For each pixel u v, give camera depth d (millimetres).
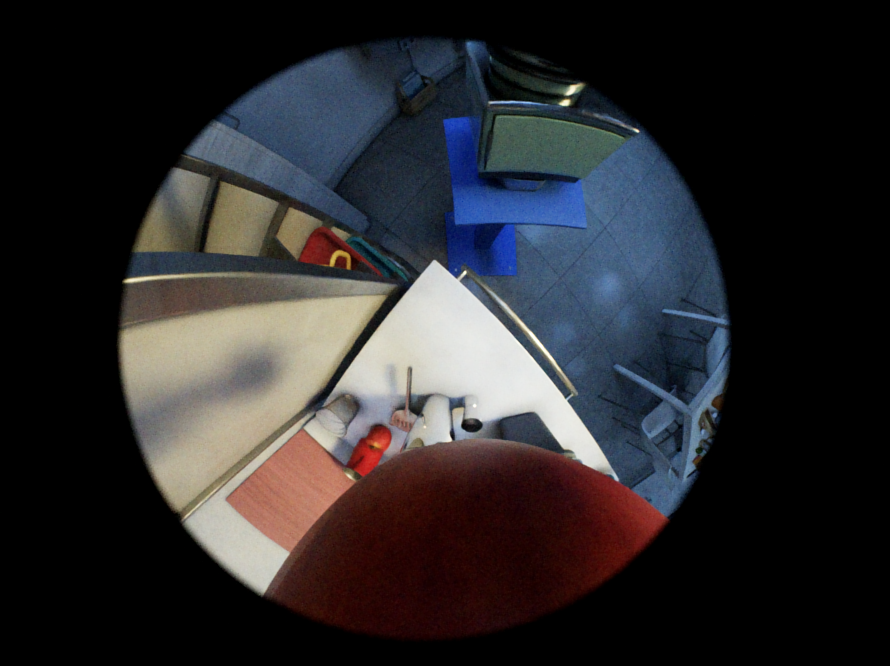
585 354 1005
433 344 296
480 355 283
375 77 388
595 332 943
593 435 1161
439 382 316
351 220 902
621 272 768
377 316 362
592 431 1153
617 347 916
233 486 174
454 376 305
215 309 57
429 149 823
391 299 350
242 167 248
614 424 1076
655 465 575
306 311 140
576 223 282
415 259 1098
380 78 407
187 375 54
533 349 1096
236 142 171
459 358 293
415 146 830
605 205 662
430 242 1043
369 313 303
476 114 141
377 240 1108
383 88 487
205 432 85
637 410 974
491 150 180
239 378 106
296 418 350
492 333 268
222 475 147
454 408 326
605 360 970
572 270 878
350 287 151
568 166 172
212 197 111
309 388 312
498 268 989
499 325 262
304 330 159
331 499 303
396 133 808
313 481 310
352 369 354
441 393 322
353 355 448
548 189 274
